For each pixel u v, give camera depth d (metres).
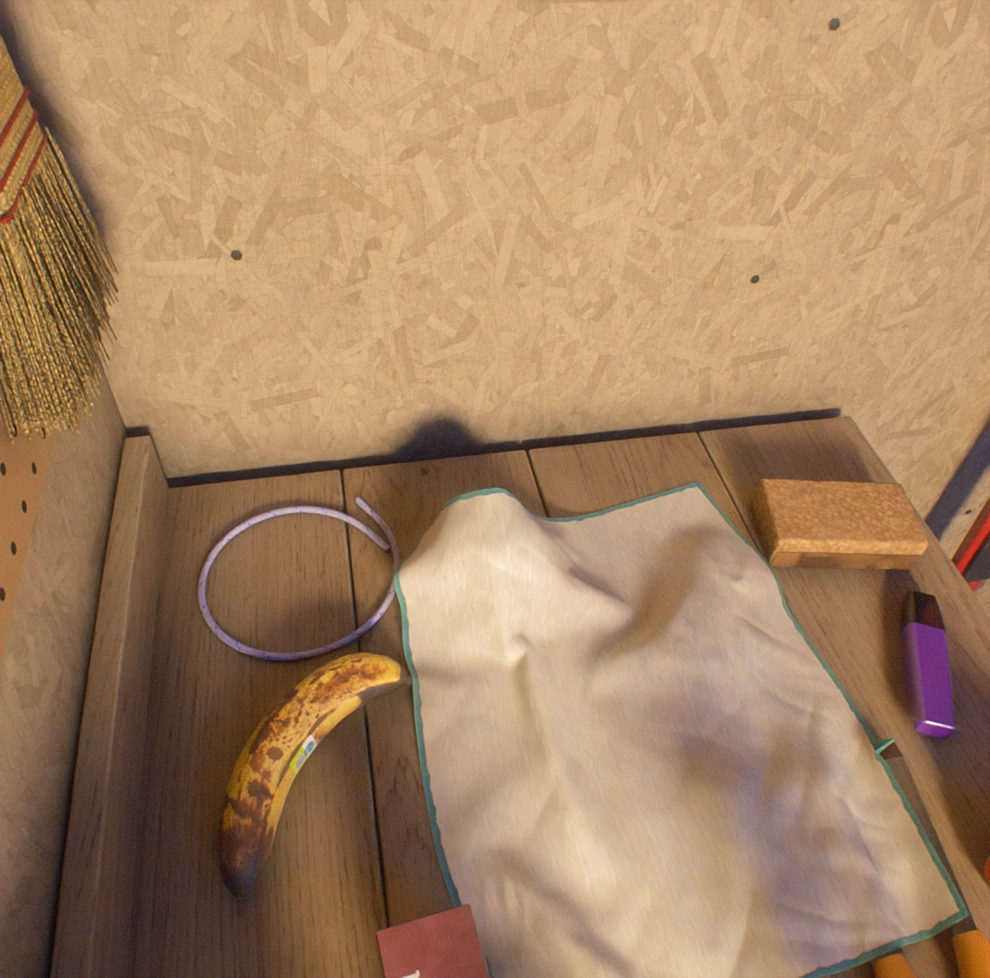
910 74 0.541
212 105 0.470
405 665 0.561
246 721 0.526
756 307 0.673
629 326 0.661
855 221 0.626
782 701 0.553
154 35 0.435
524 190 0.553
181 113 0.470
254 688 0.543
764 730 0.535
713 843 0.476
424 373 0.655
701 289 0.647
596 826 0.486
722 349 0.701
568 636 0.582
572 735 0.530
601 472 0.699
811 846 0.474
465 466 0.696
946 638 0.575
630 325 0.661
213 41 0.444
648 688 0.550
